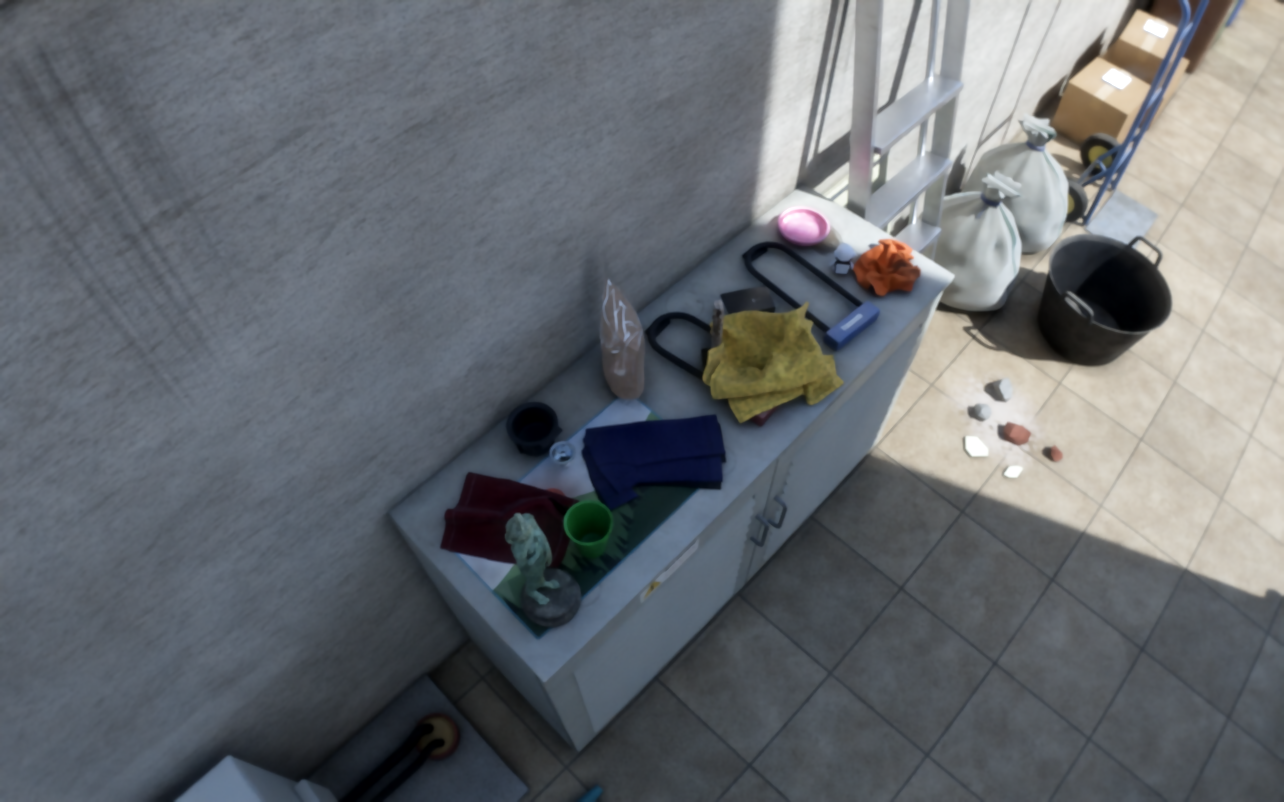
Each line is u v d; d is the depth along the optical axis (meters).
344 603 1.569
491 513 1.438
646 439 1.552
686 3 1.247
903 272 1.761
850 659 2.094
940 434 2.486
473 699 2.057
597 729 1.916
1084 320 2.426
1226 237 2.990
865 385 1.819
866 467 2.427
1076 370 2.615
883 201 2.034
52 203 0.703
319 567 1.432
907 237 2.294
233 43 0.755
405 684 2.023
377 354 1.218
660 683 2.074
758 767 1.943
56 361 0.804
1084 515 2.306
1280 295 2.806
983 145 3.035
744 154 1.687
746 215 1.867
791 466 1.752
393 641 1.828
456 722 1.994
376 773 1.875
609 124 1.298
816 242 1.831
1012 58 2.675
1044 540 2.266
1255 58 3.845
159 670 1.241
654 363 1.677
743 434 1.574
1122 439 2.454
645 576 1.412
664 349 1.668
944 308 2.780
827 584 2.218
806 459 1.815
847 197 1.983
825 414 1.688
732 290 1.787
